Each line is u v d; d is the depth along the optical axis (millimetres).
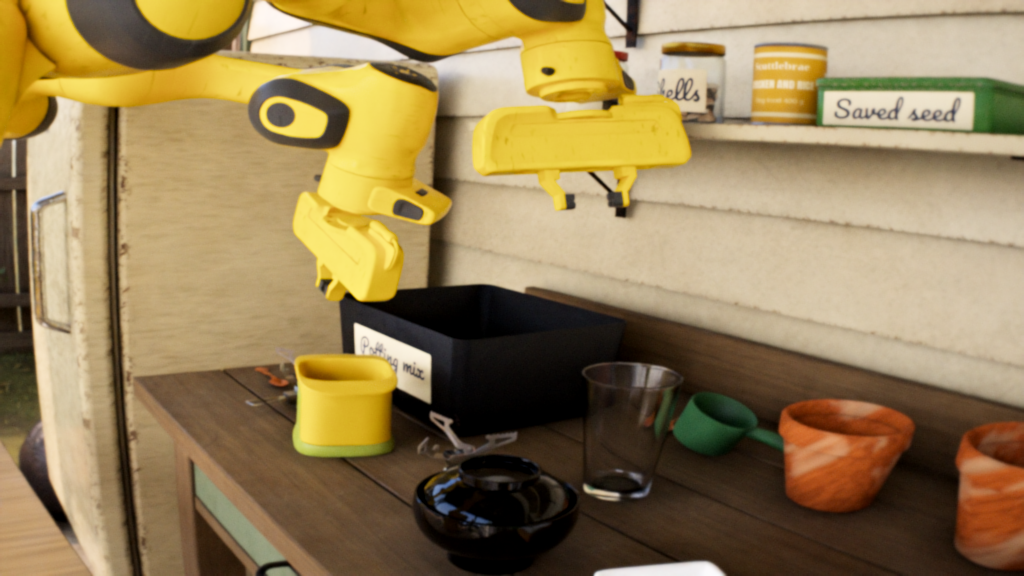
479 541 591
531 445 923
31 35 455
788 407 782
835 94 759
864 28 905
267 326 1482
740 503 758
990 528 575
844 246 954
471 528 592
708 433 867
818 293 980
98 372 1354
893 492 764
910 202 869
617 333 1011
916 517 700
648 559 649
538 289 1398
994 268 792
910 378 878
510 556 597
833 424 799
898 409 855
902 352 891
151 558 1449
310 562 648
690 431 881
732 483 808
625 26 1197
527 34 794
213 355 1444
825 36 951
